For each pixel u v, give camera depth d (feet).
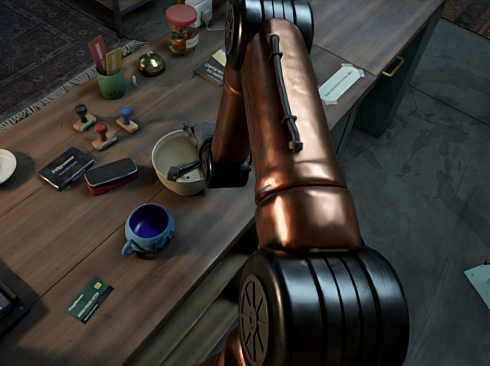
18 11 9.911
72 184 3.582
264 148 1.341
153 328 2.921
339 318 1.033
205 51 4.884
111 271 3.143
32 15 9.868
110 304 2.992
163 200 3.572
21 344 2.775
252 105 1.487
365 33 5.450
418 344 6.016
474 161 8.369
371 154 8.211
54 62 8.935
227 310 5.690
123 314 2.958
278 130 1.324
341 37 5.339
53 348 2.779
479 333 6.204
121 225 3.390
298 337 0.988
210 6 5.051
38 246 3.208
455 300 6.491
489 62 10.550
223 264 4.698
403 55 7.110
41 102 8.186
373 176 7.870
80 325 2.885
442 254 6.975
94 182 3.431
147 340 2.928
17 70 8.673
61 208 3.429
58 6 10.190
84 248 3.234
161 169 3.608
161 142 3.554
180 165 3.777
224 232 3.440
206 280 4.564
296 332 0.988
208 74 4.571
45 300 2.965
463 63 10.412
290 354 0.981
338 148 5.511
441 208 7.563
